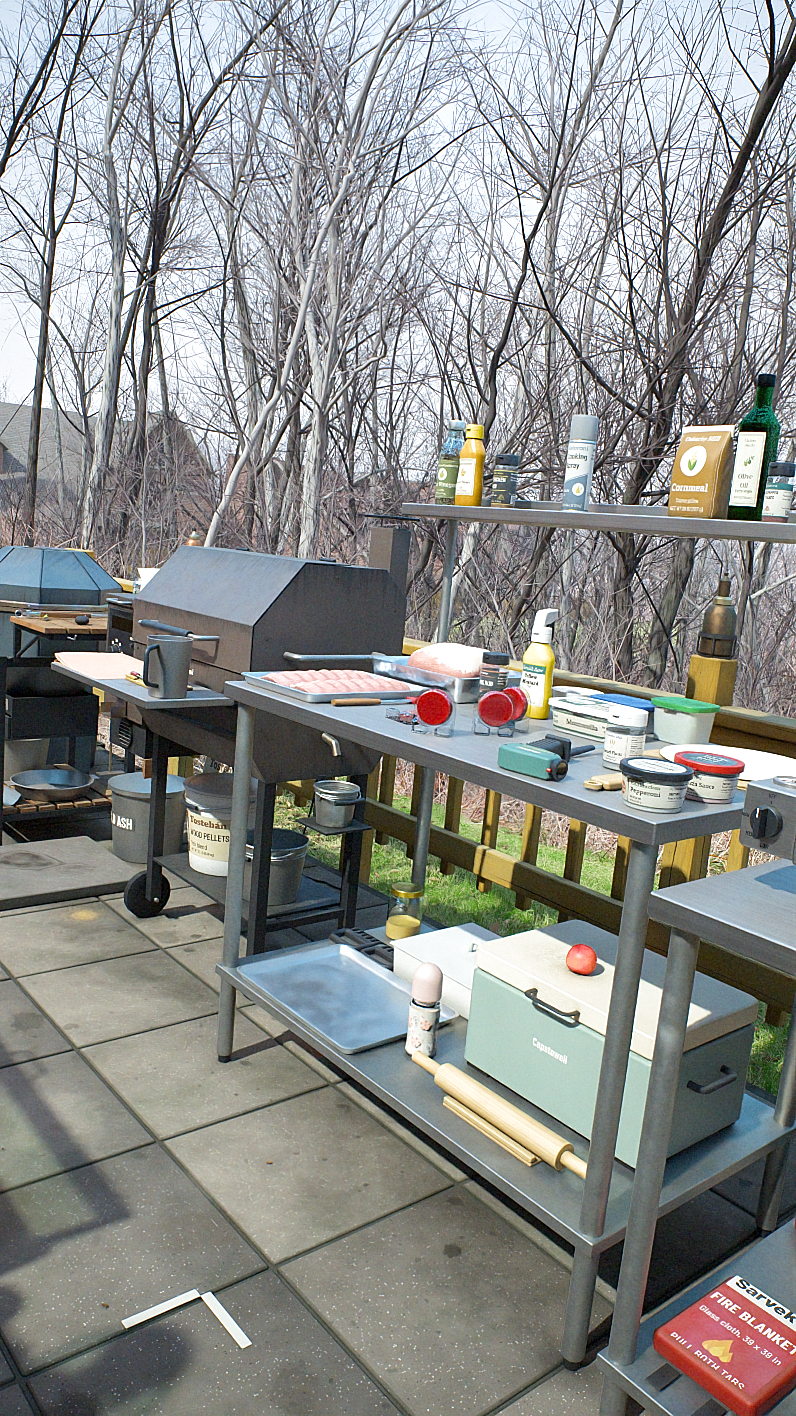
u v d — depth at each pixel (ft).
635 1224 4.567
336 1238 5.971
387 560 9.265
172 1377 4.854
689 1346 4.656
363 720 6.297
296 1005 7.126
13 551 12.108
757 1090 8.129
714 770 4.865
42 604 11.783
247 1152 6.696
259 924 8.752
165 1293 5.388
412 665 7.809
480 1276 5.737
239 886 7.538
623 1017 4.768
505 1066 6.214
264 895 8.728
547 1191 5.300
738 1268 5.407
